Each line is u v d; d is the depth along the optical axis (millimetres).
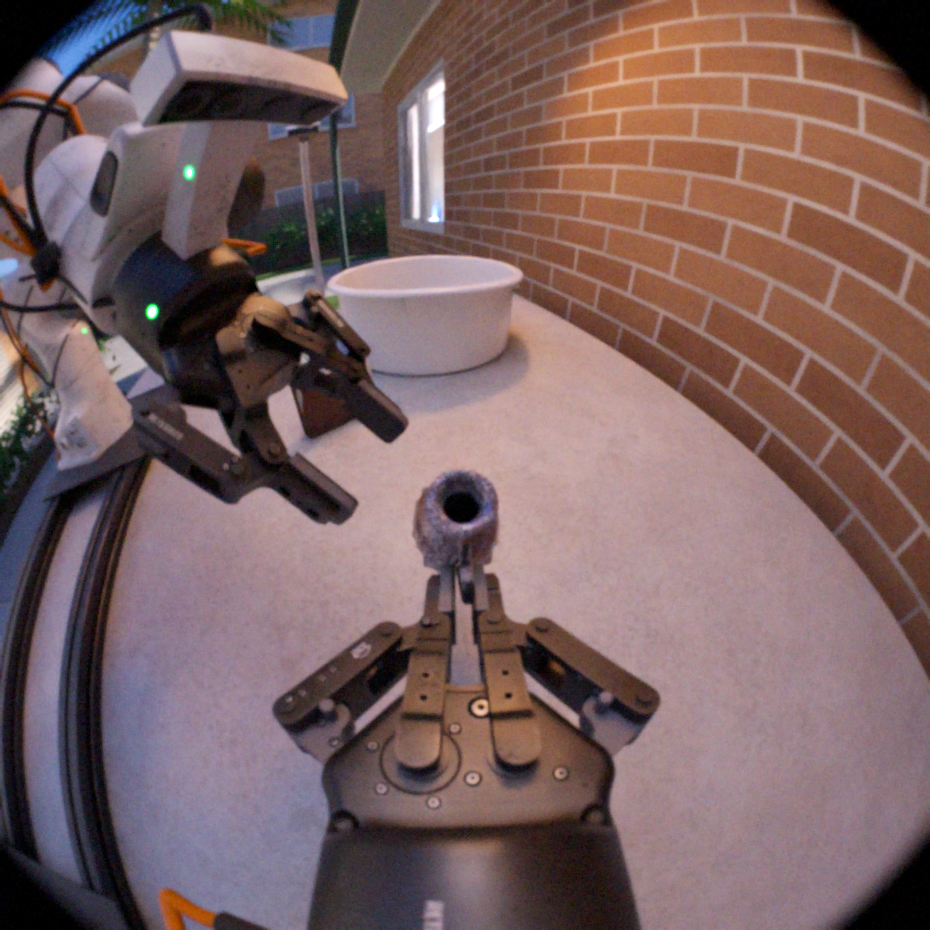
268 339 146
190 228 88
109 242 73
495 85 772
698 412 548
